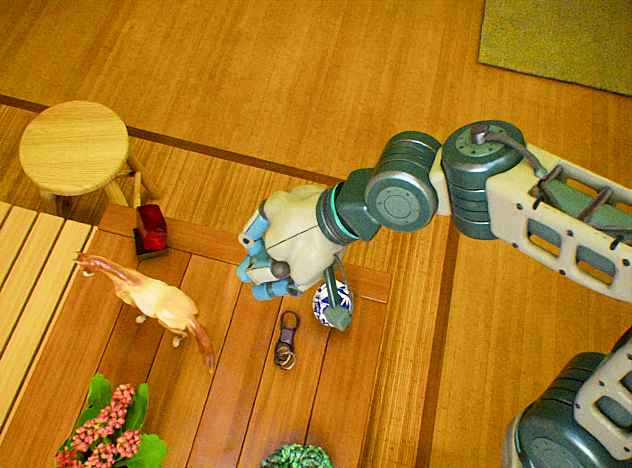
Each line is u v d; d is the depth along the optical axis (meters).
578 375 0.666
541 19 2.440
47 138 1.525
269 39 2.311
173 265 1.056
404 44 2.345
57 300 1.337
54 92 2.134
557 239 0.516
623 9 2.499
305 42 2.316
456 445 1.684
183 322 0.893
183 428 0.936
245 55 2.267
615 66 2.353
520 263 1.951
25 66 2.177
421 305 1.865
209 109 2.145
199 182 2.009
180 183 2.002
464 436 1.696
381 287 1.063
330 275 0.682
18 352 1.278
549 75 2.298
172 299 0.890
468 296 1.888
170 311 0.885
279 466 0.873
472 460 1.669
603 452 0.611
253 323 1.019
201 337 0.900
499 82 2.289
